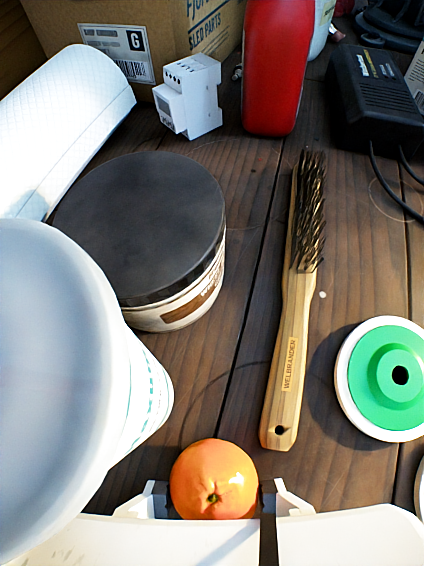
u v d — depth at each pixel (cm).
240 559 9.3
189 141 31.8
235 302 23.7
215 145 31.3
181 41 27.4
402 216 26.8
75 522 10.9
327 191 28.2
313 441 19.1
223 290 24.2
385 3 41.1
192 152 31.0
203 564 9.1
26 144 20.3
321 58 40.4
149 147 31.7
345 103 28.2
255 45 21.6
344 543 9.7
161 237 16.0
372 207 27.3
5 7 29.4
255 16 19.7
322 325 22.7
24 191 20.9
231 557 9.4
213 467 14.7
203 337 22.6
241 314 23.3
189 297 17.9
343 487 17.6
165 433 19.7
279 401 19.1
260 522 11.2
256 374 21.3
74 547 9.5
